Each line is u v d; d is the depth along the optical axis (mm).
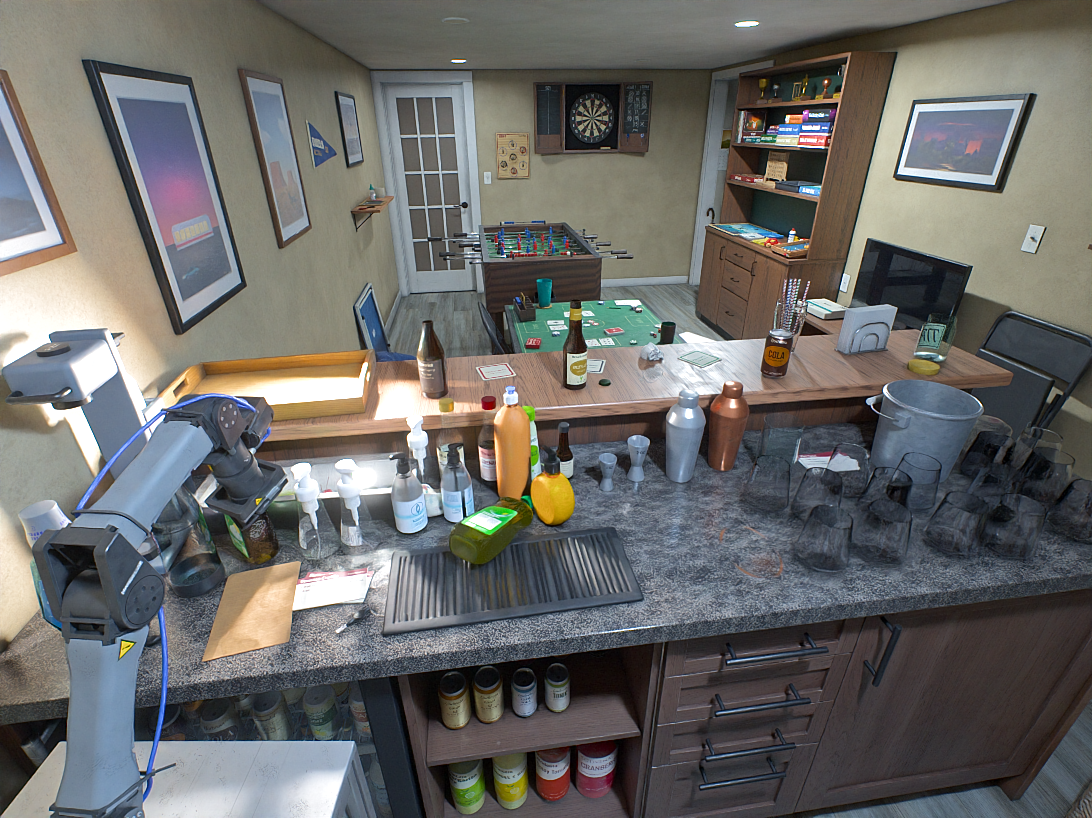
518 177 5550
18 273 980
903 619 1081
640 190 5786
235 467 808
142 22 1423
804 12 2632
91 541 579
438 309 5526
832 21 2880
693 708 1110
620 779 1430
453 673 1172
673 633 933
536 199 5686
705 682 1075
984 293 2662
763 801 1339
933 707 1247
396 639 902
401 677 979
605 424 1432
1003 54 2487
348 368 1504
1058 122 2277
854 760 1308
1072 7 2195
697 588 994
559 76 5205
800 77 3955
